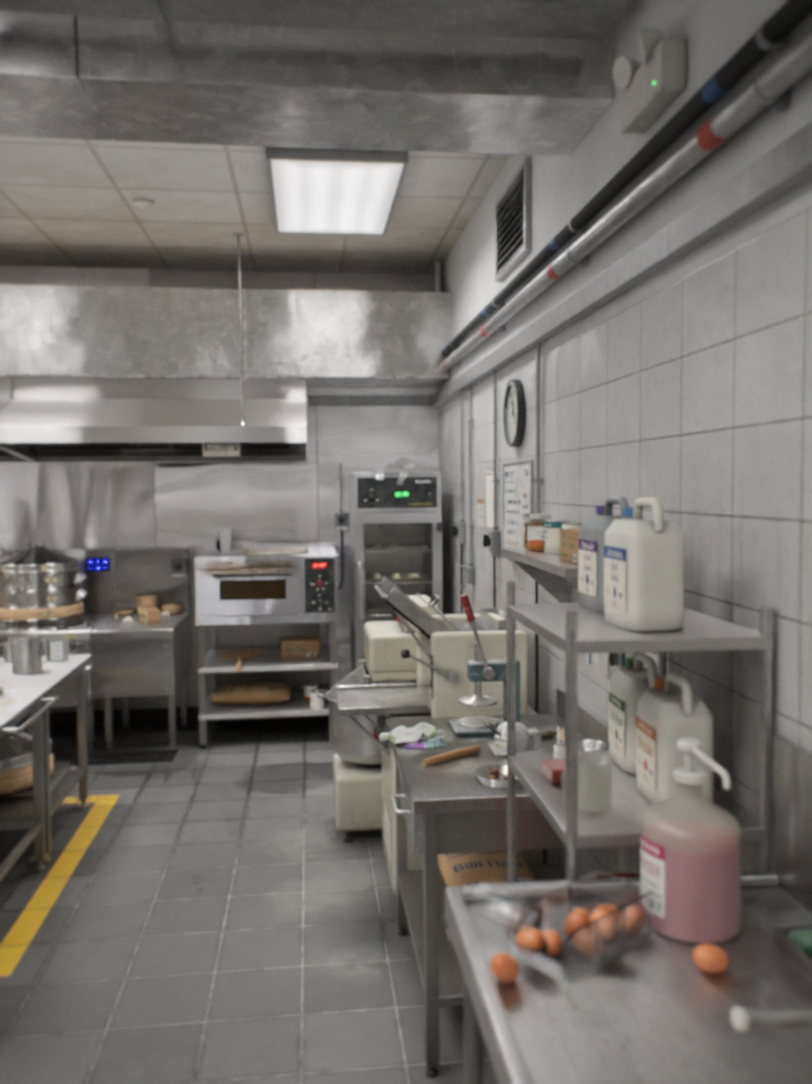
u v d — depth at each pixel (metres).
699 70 2.323
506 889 1.870
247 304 6.130
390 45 2.862
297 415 5.990
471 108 3.001
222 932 3.585
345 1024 2.973
